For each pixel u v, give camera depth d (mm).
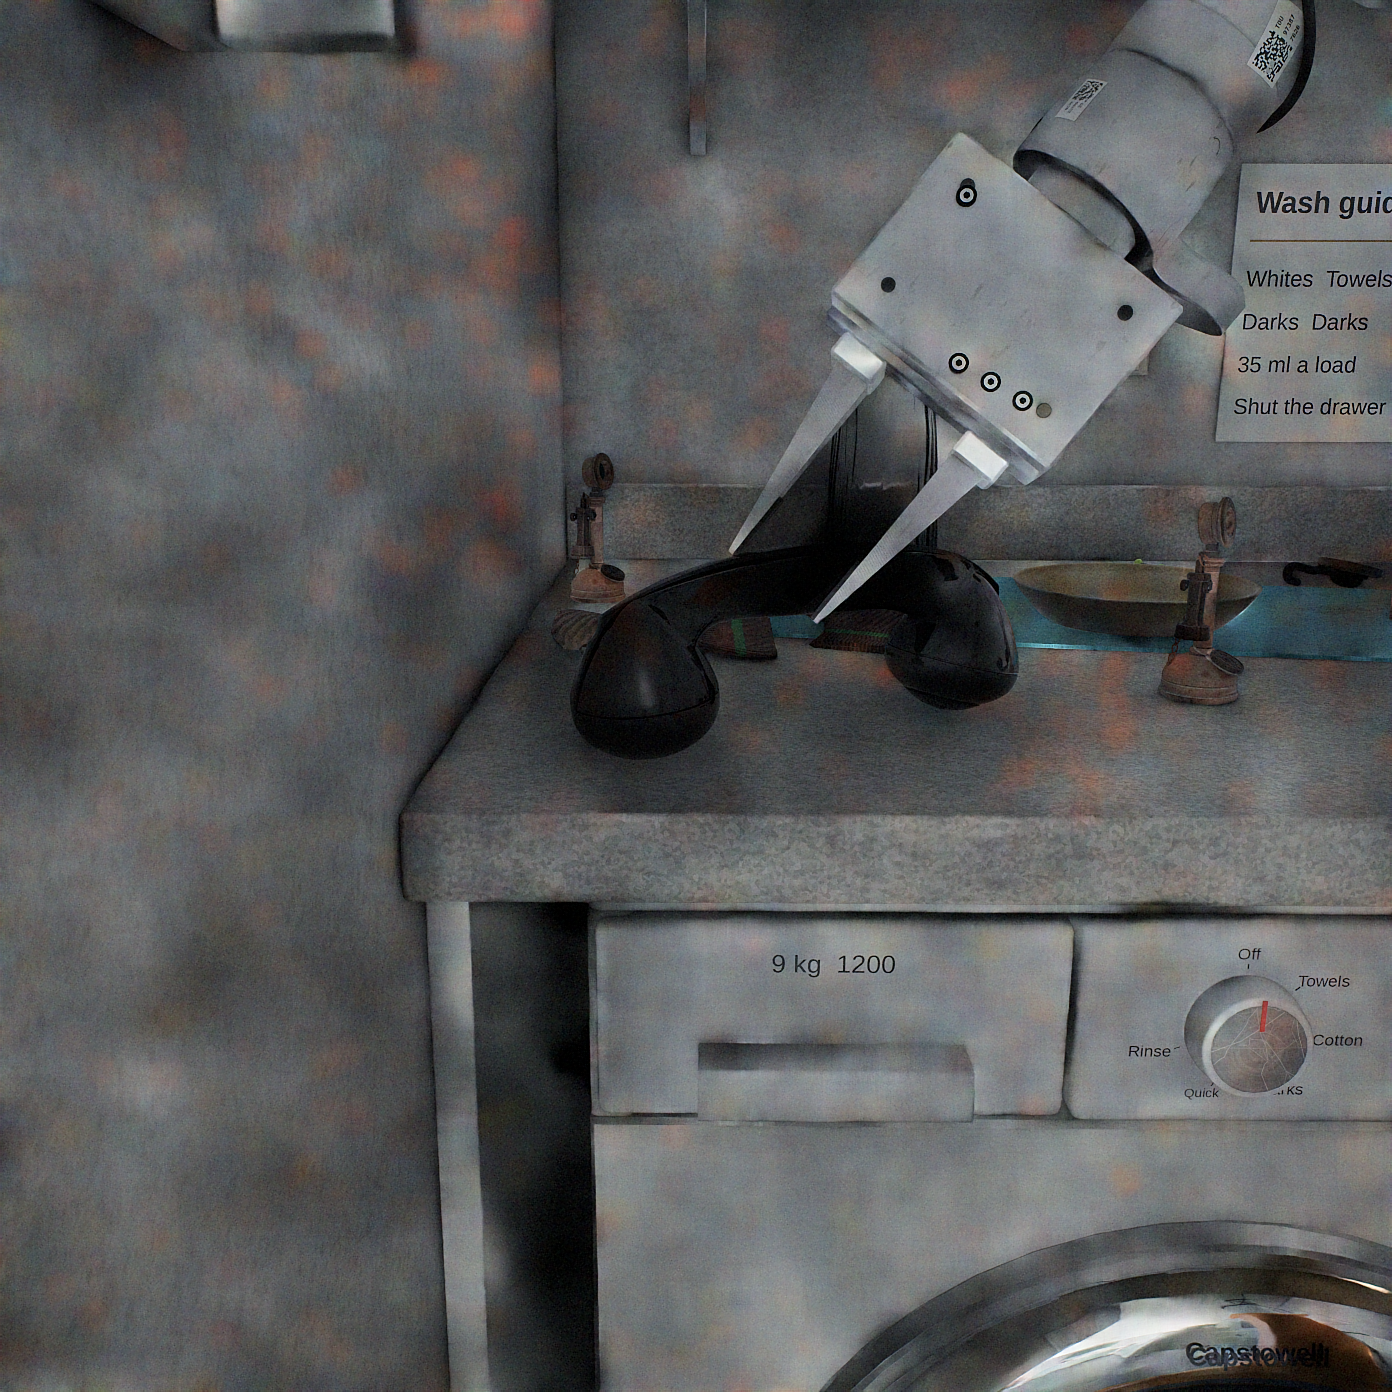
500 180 765
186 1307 310
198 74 313
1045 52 1030
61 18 247
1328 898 513
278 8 282
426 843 510
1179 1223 648
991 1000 608
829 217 1061
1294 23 533
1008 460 572
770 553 589
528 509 891
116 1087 272
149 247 287
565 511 1120
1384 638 804
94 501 261
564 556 1114
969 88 1037
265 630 363
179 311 303
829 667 741
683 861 512
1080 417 550
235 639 340
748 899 515
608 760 574
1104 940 601
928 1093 591
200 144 315
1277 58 536
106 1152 268
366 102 467
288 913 384
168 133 296
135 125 279
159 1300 294
